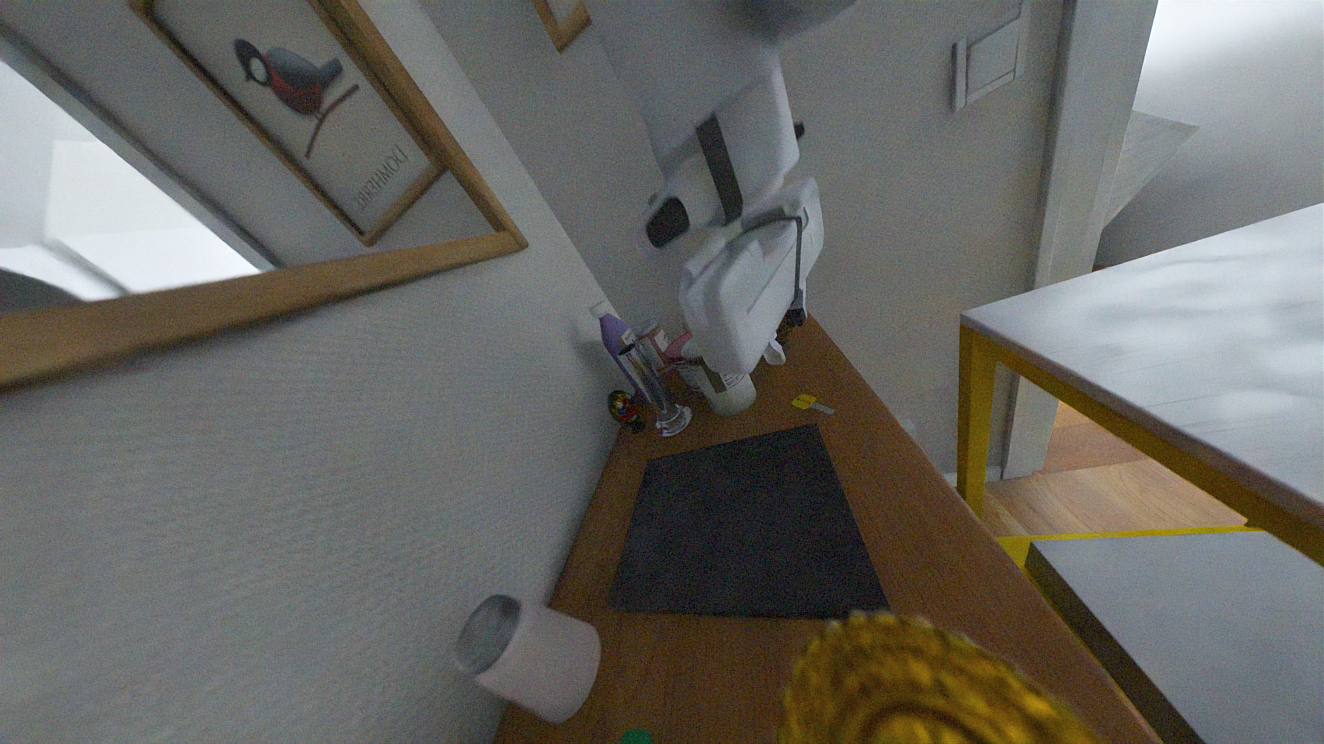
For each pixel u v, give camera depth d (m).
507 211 0.458
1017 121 0.423
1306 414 0.164
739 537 0.243
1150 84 0.933
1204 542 0.412
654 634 0.224
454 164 0.374
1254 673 0.329
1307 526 0.146
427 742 0.200
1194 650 0.355
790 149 0.164
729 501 0.276
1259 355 0.193
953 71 0.400
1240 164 0.833
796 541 0.220
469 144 0.431
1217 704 0.325
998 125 0.428
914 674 0.064
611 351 0.468
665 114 0.154
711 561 0.238
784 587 0.200
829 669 0.080
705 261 0.175
